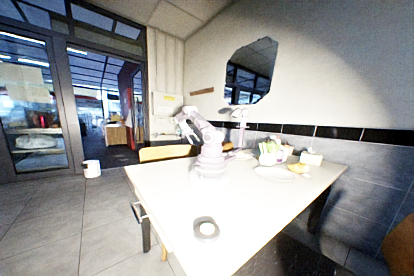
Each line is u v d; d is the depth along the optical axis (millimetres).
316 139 1090
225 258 276
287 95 1225
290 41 1165
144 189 525
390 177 832
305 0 1061
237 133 1685
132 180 608
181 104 2471
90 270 771
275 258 512
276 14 1226
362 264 875
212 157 552
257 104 1453
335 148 1009
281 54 1228
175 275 766
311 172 796
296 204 472
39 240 938
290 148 1152
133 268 791
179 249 290
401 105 781
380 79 828
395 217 833
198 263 264
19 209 1226
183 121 751
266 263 492
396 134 799
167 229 341
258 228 358
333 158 1024
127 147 3868
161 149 1089
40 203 1319
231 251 291
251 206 450
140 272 773
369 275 812
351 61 910
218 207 437
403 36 754
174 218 380
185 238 318
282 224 383
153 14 1797
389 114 816
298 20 1107
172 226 351
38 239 945
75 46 1793
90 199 1417
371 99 862
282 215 412
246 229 352
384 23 797
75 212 1220
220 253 286
